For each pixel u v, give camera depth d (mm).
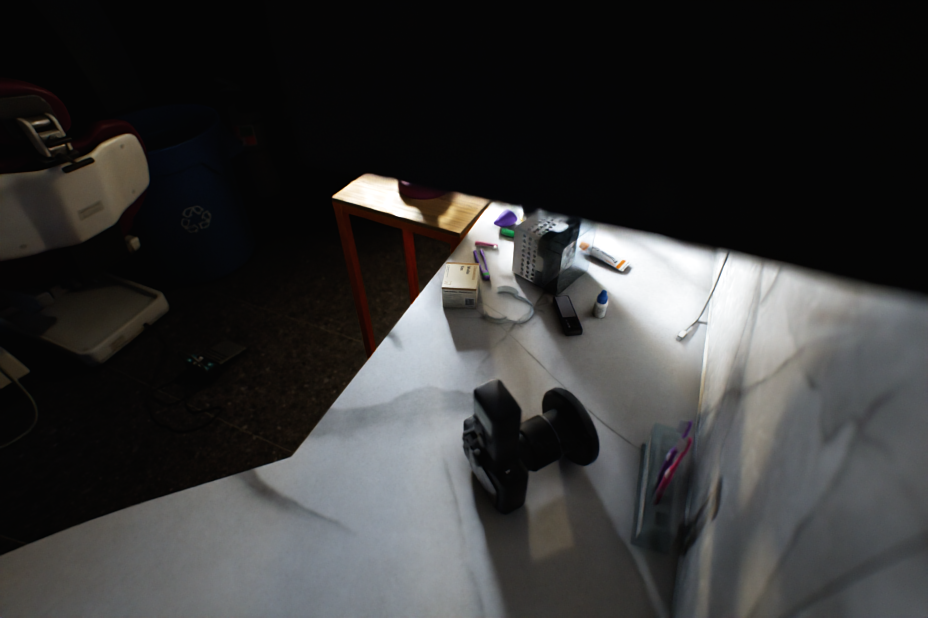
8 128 1425
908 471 269
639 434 831
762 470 474
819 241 181
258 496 752
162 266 2554
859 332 357
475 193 232
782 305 564
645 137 185
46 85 3993
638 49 167
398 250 2855
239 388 2104
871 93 149
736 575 458
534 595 647
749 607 410
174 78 3354
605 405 876
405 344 990
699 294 1100
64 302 2402
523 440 717
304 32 215
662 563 675
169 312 2466
